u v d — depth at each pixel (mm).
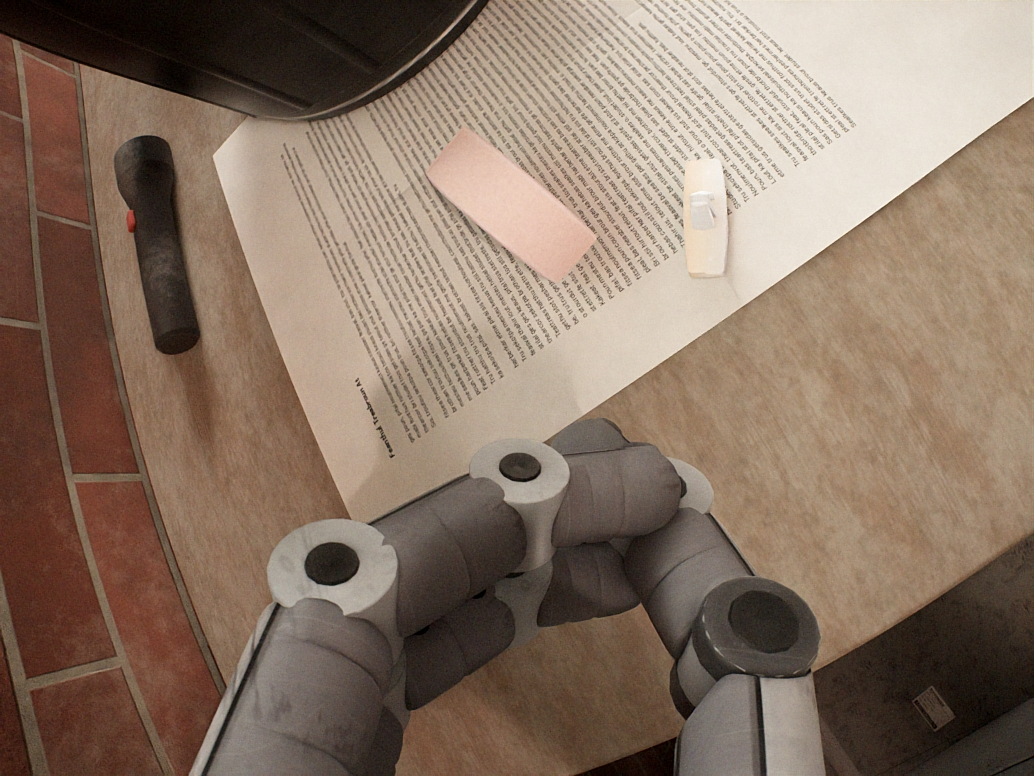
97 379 399
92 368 399
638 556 89
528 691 261
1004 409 190
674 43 255
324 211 331
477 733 269
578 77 273
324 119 340
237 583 340
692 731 64
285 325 335
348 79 284
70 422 359
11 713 236
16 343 346
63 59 530
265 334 343
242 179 366
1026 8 190
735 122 241
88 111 501
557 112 276
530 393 271
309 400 323
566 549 98
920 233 208
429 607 69
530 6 288
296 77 268
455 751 273
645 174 257
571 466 85
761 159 236
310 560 65
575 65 275
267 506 333
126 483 378
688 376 244
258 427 340
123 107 464
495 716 266
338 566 65
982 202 197
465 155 214
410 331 299
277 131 357
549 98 279
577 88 273
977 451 194
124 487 375
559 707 254
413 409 295
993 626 562
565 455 88
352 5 235
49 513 312
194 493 362
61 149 469
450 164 217
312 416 321
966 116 198
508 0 294
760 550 227
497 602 88
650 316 252
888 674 611
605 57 268
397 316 303
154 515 385
